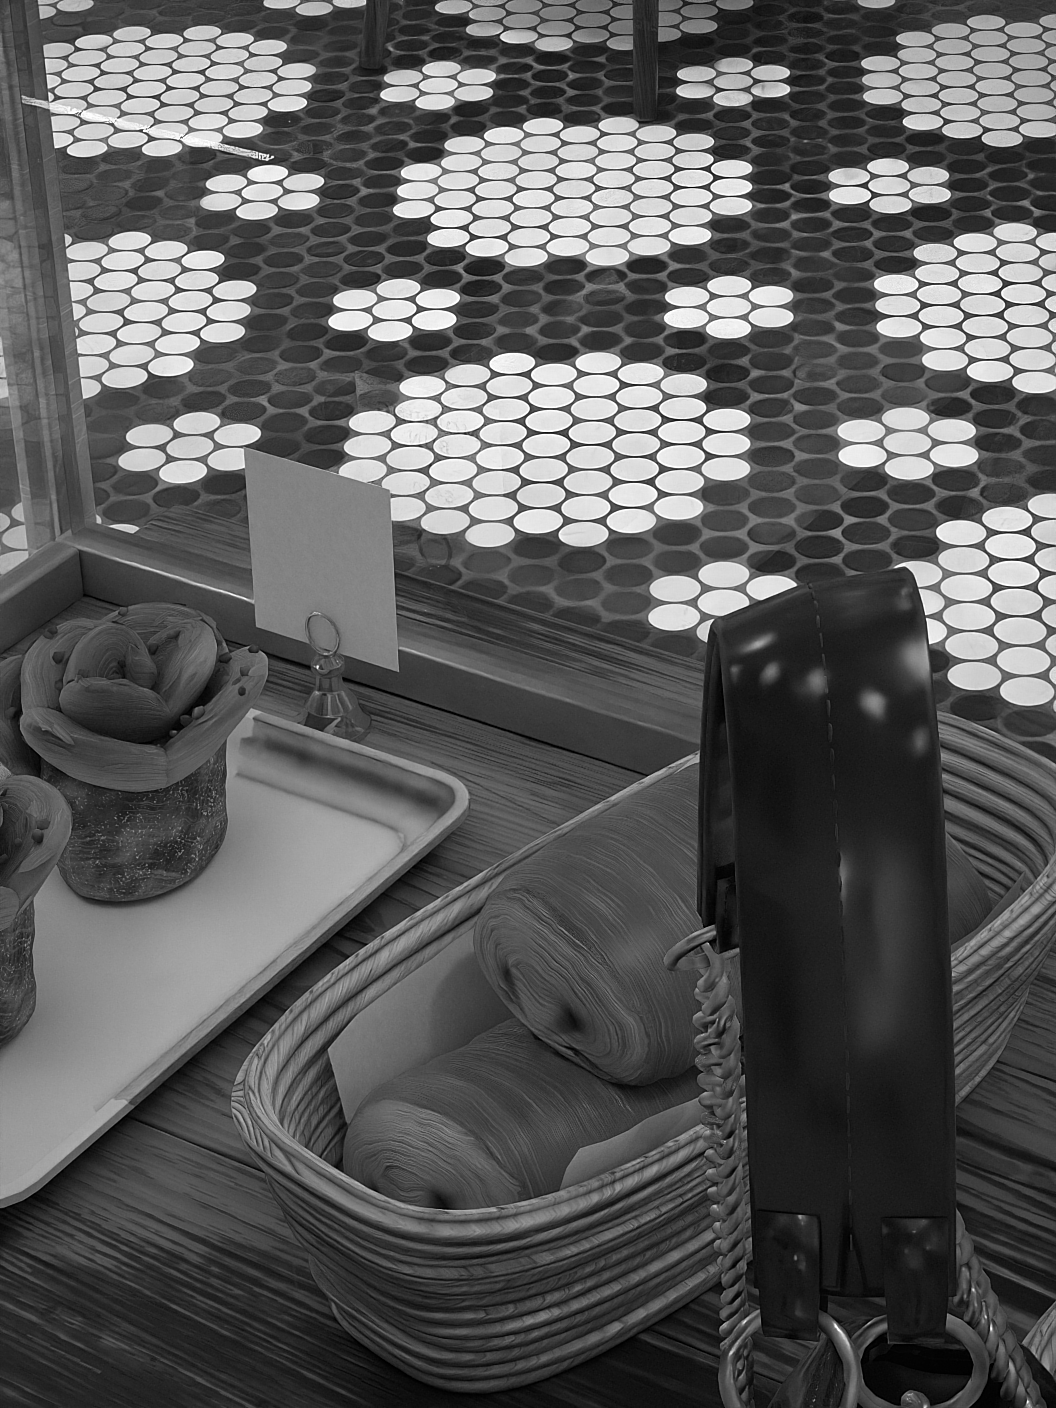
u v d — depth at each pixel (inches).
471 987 43.22
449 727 52.64
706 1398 40.58
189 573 54.94
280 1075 41.02
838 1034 19.27
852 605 19.56
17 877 44.77
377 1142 40.46
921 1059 19.25
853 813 19.16
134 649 47.89
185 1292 42.40
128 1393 40.99
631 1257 39.95
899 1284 19.57
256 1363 41.33
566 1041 40.92
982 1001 43.06
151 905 48.97
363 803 50.72
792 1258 19.66
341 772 50.98
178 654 48.29
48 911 48.94
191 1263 42.84
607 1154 39.07
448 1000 42.93
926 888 19.12
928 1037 19.22
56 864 49.02
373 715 52.99
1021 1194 43.35
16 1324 42.04
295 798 51.06
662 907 40.49
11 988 45.74
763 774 19.30
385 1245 38.85
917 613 19.45
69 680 47.86
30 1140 44.79
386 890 49.19
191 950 48.06
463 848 49.99
